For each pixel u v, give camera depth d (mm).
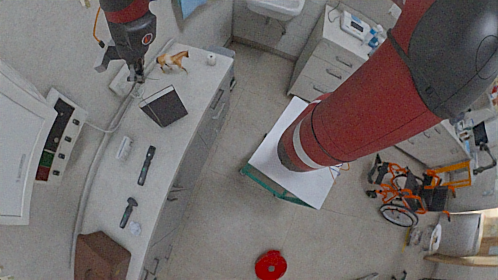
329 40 897
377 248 1266
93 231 480
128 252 480
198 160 1083
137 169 629
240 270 1125
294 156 302
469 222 717
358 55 890
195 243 1166
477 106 747
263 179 1425
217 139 1494
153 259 684
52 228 281
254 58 1860
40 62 191
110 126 632
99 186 565
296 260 1199
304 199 670
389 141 129
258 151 718
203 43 1284
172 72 809
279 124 771
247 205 1335
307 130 236
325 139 196
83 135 479
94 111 513
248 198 1356
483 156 951
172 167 657
